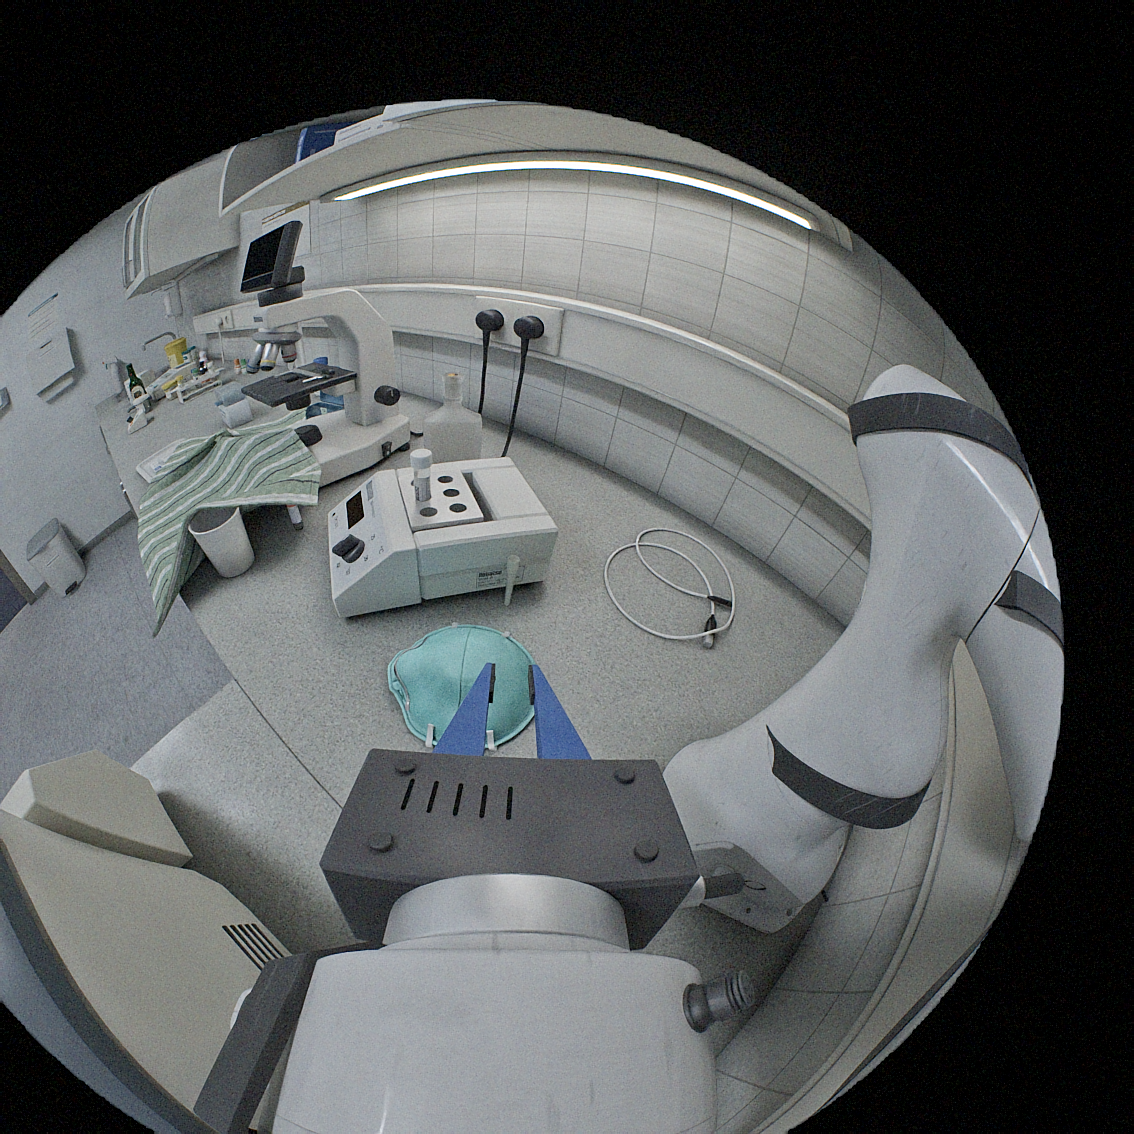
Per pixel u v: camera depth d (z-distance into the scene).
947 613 0.085
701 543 0.518
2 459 0.897
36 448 1.094
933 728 0.107
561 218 0.294
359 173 0.214
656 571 0.483
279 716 0.364
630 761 0.122
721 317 0.302
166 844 0.242
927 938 0.065
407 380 0.757
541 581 0.464
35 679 1.323
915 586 0.097
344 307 0.387
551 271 0.389
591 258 0.337
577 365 0.458
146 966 0.094
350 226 0.453
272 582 0.456
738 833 0.226
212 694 1.352
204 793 0.317
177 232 0.381
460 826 0.099
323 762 0.343
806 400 0.278
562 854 0.090
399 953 0.051
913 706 0.112
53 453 1.228
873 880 0.202
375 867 0.086
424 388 0.746
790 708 0.197
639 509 0.555
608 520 0.534
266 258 0.256
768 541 0.487
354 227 0.453
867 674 0.130
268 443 0.528
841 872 0.261
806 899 0.213
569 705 0.380
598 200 0.235
